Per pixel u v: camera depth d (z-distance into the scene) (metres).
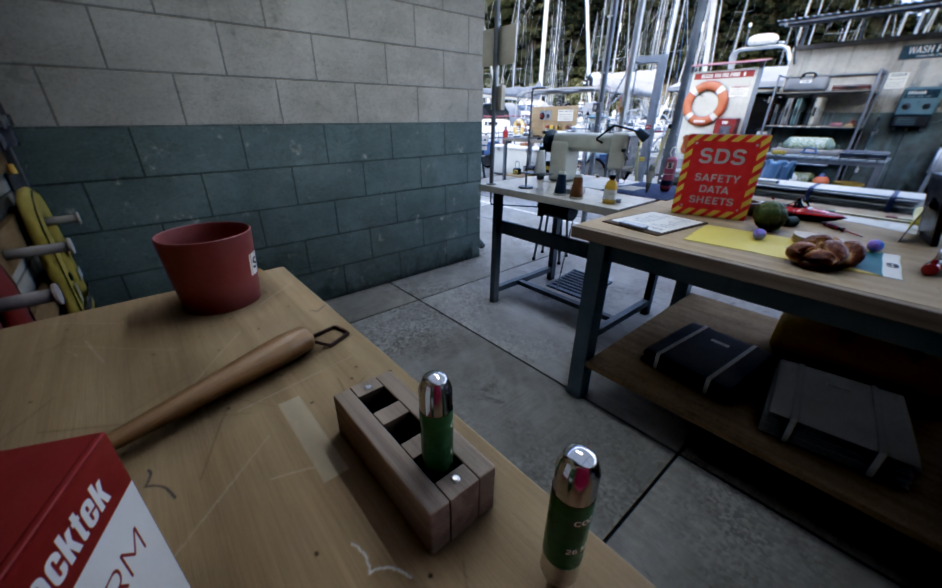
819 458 1.157
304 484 0.351
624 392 1.754
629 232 1.323
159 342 0.569
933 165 4.822
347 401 0.380
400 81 2.442
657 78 4.710
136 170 1.773
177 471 0.363
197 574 0.282
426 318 2.390
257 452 0.384
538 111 6.667
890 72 5.205
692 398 1.402
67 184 1.646
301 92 2.102
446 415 0.281
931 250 1.150
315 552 0.296
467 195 3.124
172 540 0.304
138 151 1.756
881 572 1.065
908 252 1.133
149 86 1.708
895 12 5.054
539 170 2.006
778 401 1.251
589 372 1.684
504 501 0.336
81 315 0.646
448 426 0.287
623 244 1.276
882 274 0.971
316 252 2.462
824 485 1.075
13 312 0.872
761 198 1.871
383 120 2.455
